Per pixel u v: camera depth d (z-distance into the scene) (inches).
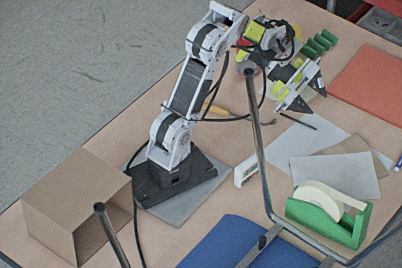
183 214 87.77
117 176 84.48
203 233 86.99
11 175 129.10
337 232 85.18
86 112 137.56
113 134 95.62
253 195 90.15
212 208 89.04
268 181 84.14
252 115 80.02
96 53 146.47
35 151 132.21
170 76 101.55
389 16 123.75
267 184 84.06
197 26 83.78
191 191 89.70
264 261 84.14
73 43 148.11
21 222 87.74
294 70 94.35
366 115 97.61
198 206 88.92
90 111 137.70
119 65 144.57
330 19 108.31
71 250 82.37
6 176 128.97
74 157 86.04
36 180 128.51
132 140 95.05
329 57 103.78
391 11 104.79
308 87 100.44
